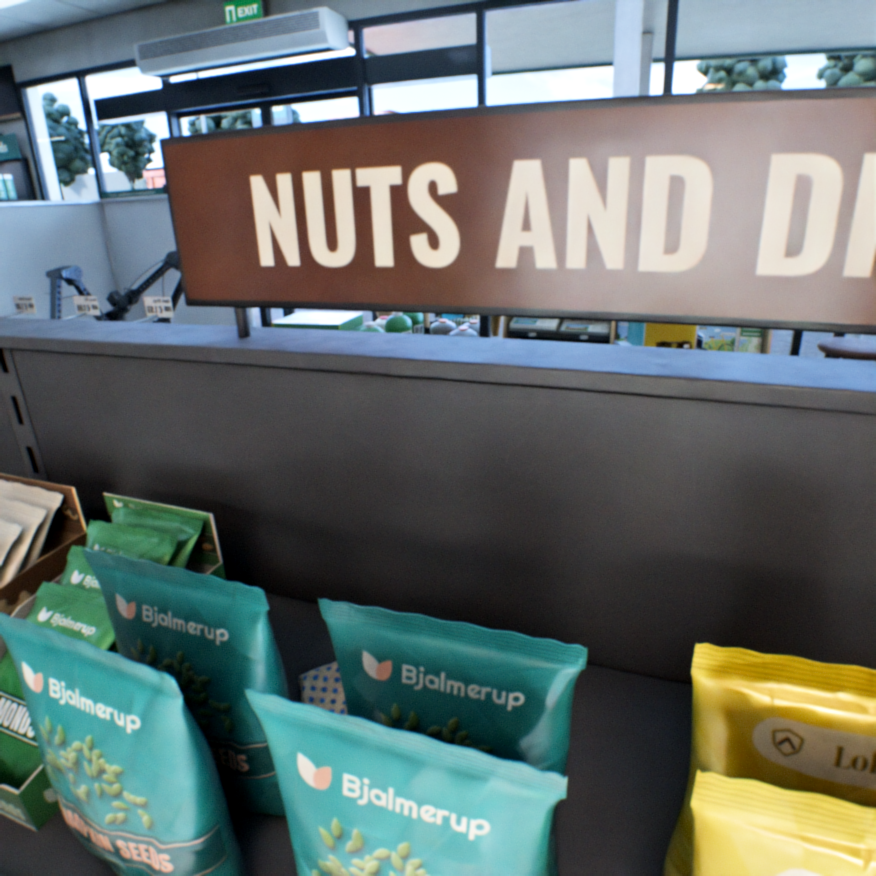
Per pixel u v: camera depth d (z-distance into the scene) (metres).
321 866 0.196
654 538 0.344
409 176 0.341
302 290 0.393
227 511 0.458
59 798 0.249
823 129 0.266
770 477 0.308
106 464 0.489
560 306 0.339
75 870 0.265
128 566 0.267
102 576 0.276
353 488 0.406
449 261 0.352
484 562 0.391
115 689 0.209
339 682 0.368
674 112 0.285
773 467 0.306
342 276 0.379
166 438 0.452
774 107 0.270
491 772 0.167
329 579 0.446
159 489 0.476
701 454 0.317
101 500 0.509
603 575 0.364
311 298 0.393
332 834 0.188
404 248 0.358
